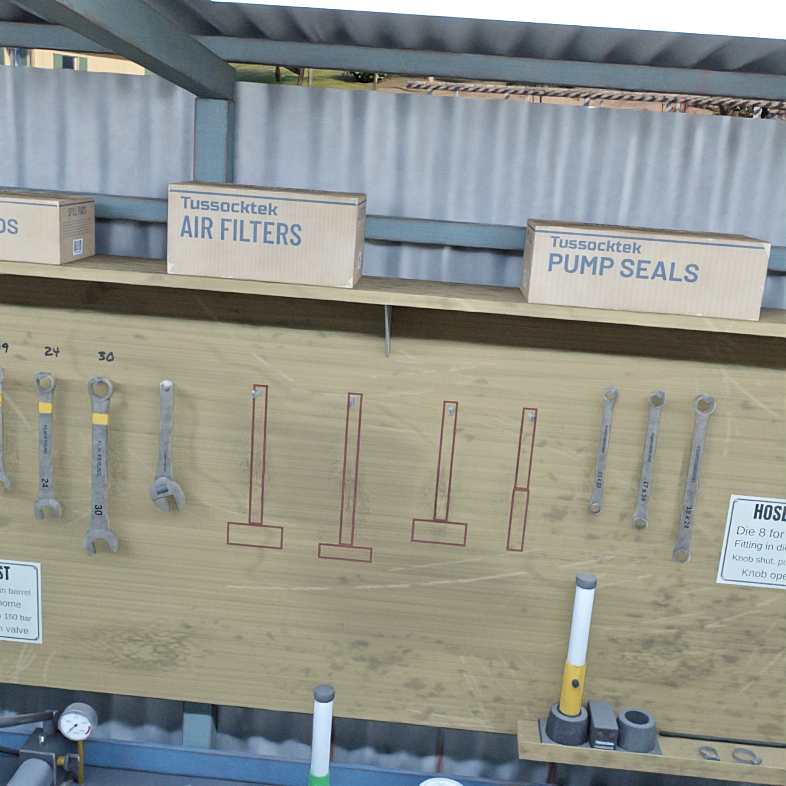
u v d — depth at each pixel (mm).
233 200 1502
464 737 1987
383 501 1767
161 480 1742
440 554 1785
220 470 1773
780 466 1701
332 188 1724
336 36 1642
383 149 1708
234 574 1823
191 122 1708
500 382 1698
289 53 1629
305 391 1725
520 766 1982
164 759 1949
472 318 1673
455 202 1711
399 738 1984
